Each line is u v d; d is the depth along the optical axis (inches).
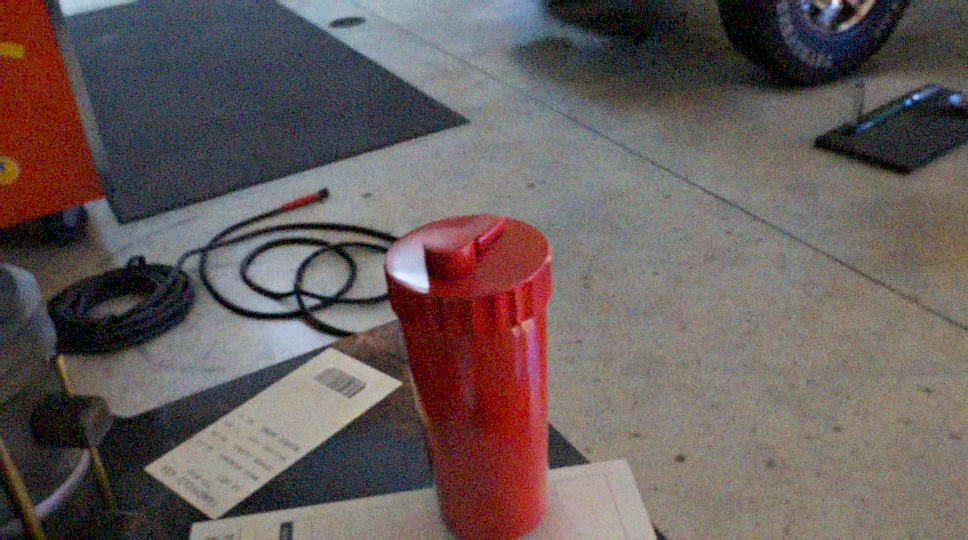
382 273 103.43
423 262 20.45
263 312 97.72
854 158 116.95
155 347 95.12
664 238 104.67
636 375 85.05
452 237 19.94
